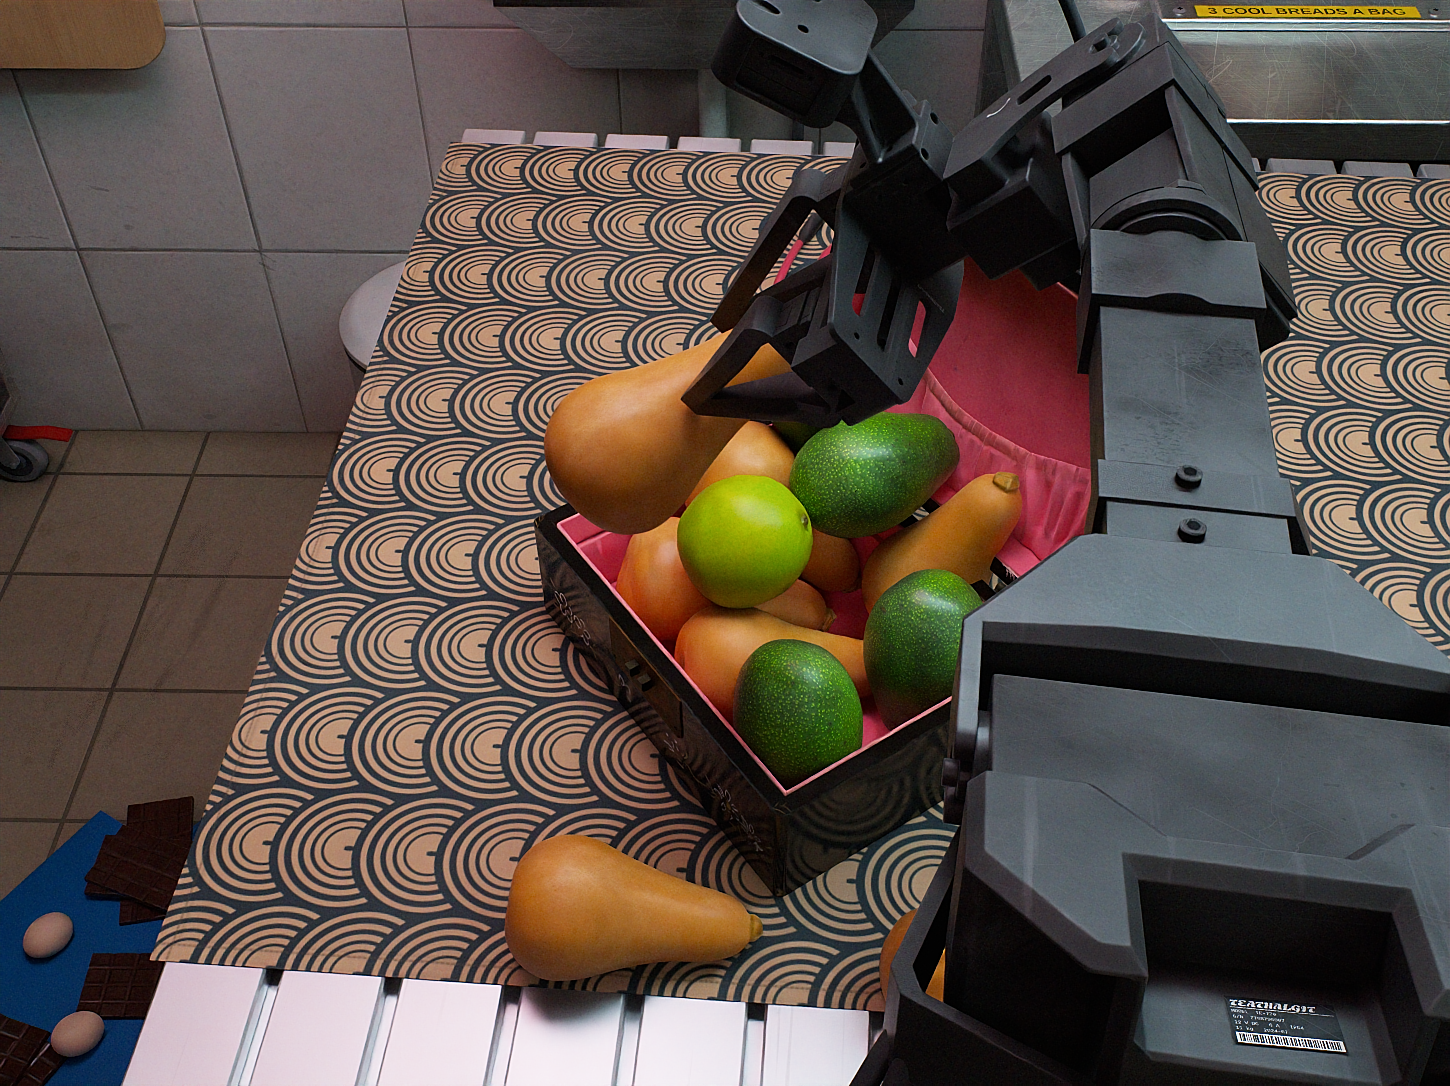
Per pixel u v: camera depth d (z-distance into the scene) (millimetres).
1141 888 262
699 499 820
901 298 578
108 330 2255
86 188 2085
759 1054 754
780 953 777
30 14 1846
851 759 768
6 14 1846
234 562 2201
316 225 2117
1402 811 282
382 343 1109
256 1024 765
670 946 747
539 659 908
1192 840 266
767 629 828
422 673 902
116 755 1973
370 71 1952
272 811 837
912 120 555
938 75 1935
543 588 918
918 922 297
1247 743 299
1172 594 331
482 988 766
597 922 728
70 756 1972
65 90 1981
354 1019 755
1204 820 278
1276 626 324
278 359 2285
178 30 1919
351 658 910
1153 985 263
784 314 584
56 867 1854
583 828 828
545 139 1292
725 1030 750
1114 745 296
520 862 748
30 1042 1680
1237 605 328
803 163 1263
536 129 2004
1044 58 1412
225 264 2167
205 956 778
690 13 1513
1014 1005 275
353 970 772
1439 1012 237
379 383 1079
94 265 2174
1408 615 926
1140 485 365
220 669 2068
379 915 793
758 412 621
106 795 1931
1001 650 328
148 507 2278
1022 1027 277
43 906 1814
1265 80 1383
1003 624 327
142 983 1735
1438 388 1066
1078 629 324
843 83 528
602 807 837
